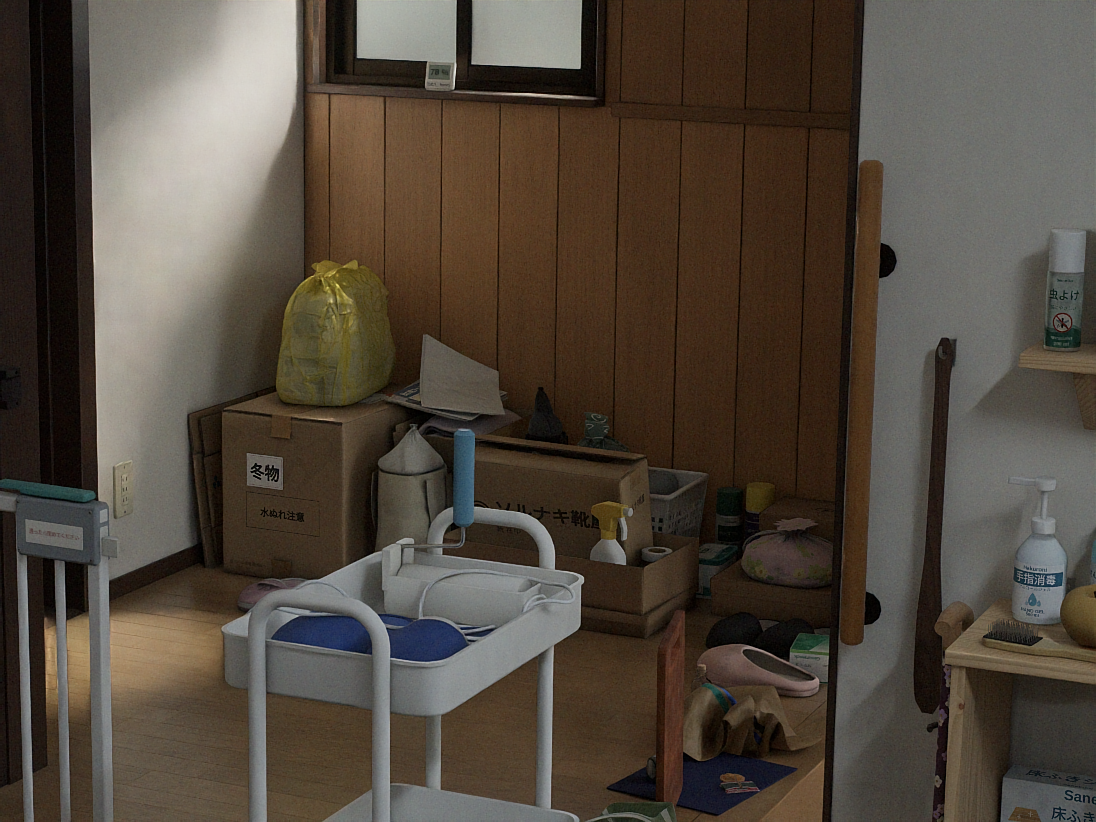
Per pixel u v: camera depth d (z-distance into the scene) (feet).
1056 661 10.918
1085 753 11.910
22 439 14.143
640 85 18.822
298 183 20.062
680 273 18.958
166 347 18.512
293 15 19.735
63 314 17.421
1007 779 11.819
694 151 18.739
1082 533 11.727
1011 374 11.731
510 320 19.610
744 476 19.038
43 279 17.394
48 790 14.286
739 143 18.584
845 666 12.331
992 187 11.611
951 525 11.981
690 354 19.042
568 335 19.429
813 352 18.637
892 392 11.984
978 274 11.711
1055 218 11.518
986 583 11.961
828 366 18.608
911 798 12.313
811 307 18.581
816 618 17.666
